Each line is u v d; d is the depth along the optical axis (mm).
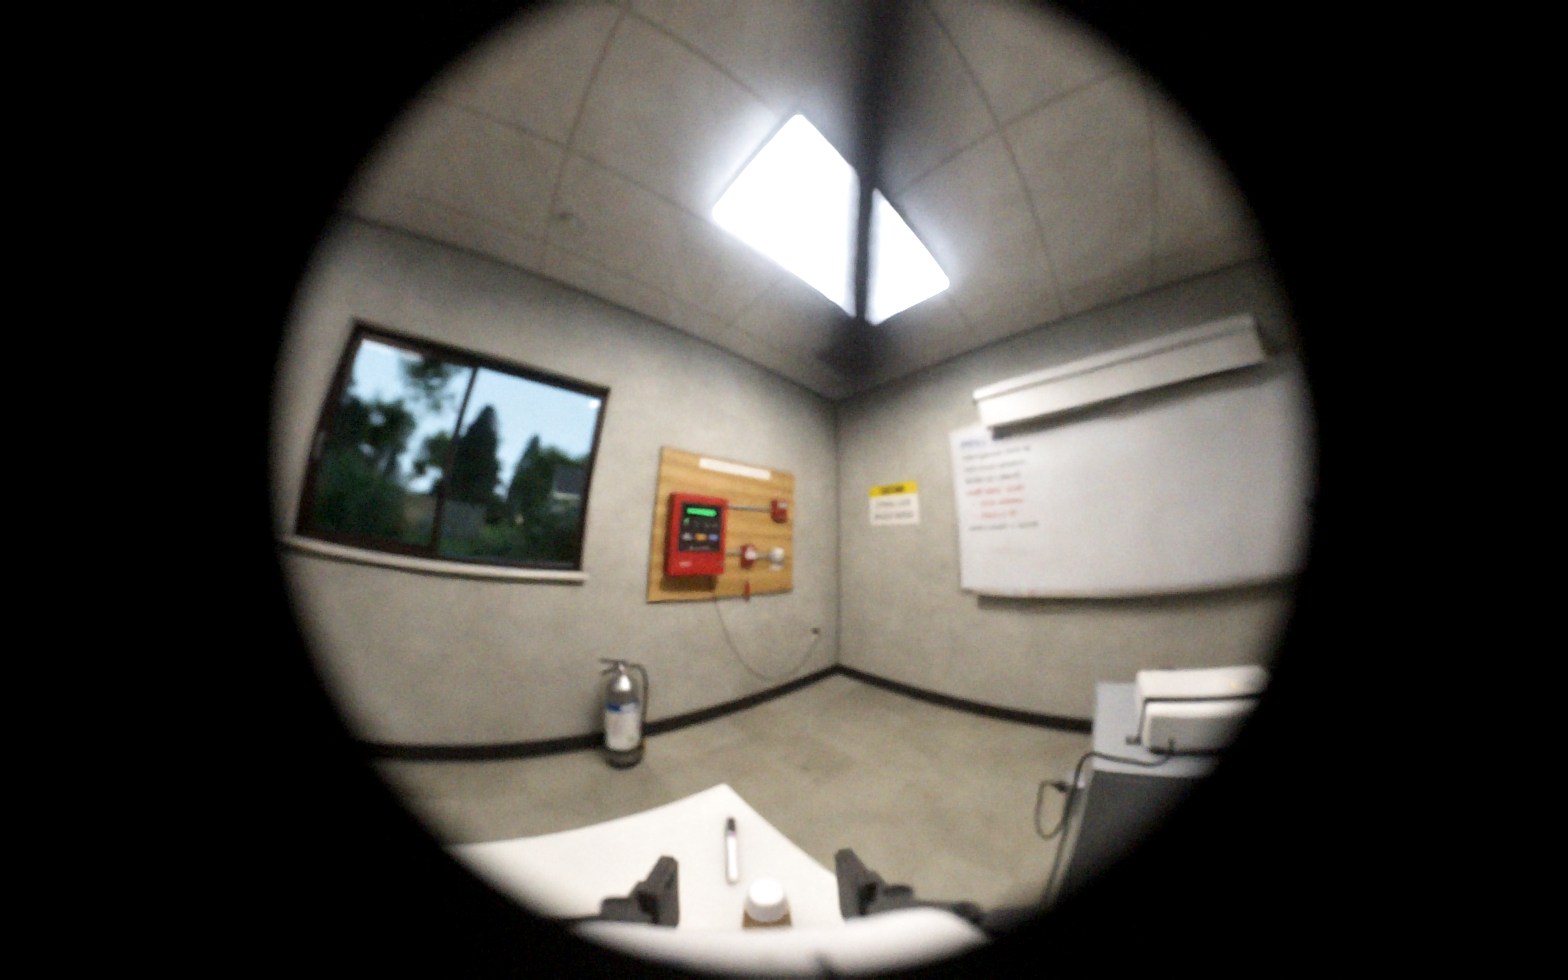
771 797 1106
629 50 602
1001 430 2038
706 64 690
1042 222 1178
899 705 1978
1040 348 1913
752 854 317
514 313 1442
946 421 2377
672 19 530
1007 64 590
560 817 764
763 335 2258
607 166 1016
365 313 876
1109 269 1329
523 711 1125
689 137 948
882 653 2358
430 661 908
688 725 1669
